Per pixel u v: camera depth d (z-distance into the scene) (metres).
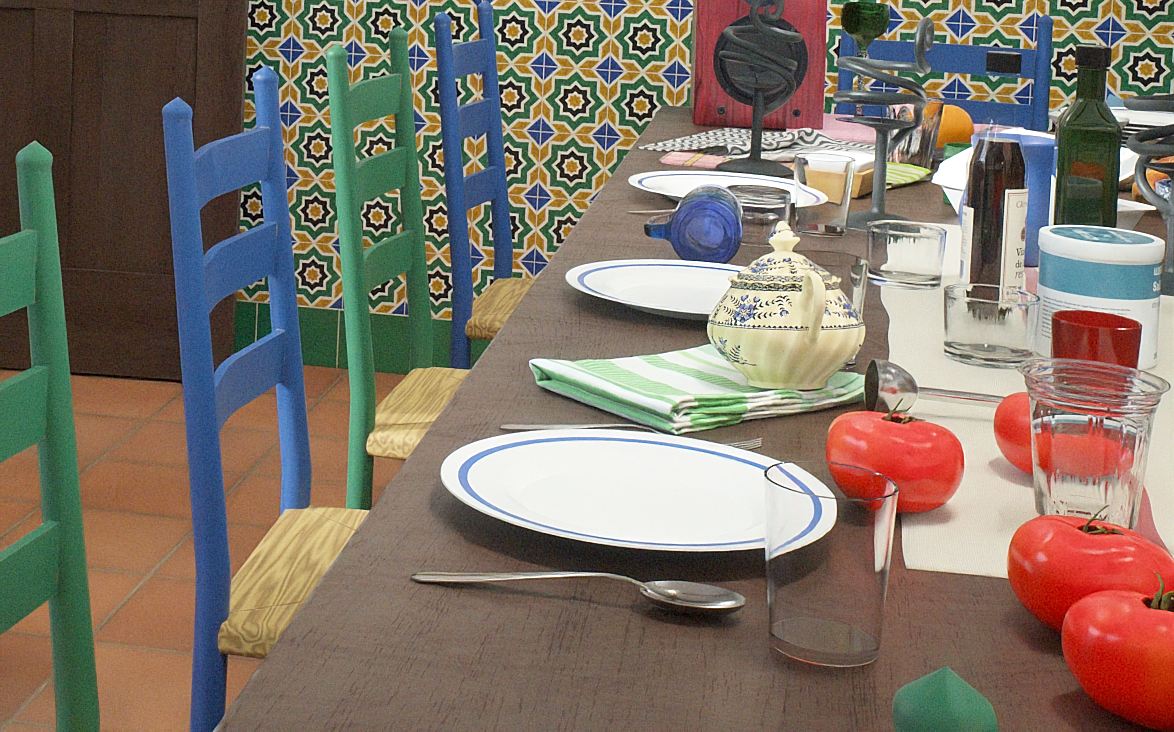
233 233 4.666
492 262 4.817
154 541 3.623
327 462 4.138
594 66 4.739
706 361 1.801
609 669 1.123
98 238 4.723
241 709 1.048
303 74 4.889
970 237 2.074
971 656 1.174
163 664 3.083
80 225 4.726
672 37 4.697
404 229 3.035
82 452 4.138
